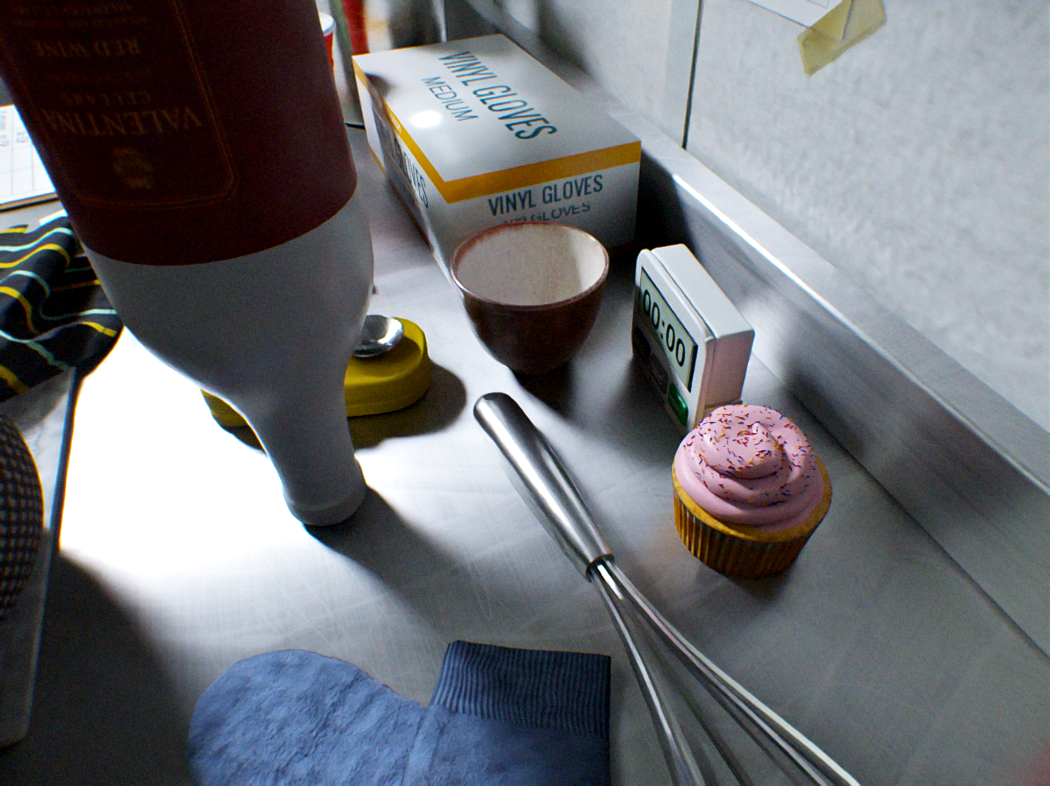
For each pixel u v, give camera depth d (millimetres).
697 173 416
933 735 240
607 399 364
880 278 324
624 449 338
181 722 247
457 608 278
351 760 229
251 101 172
